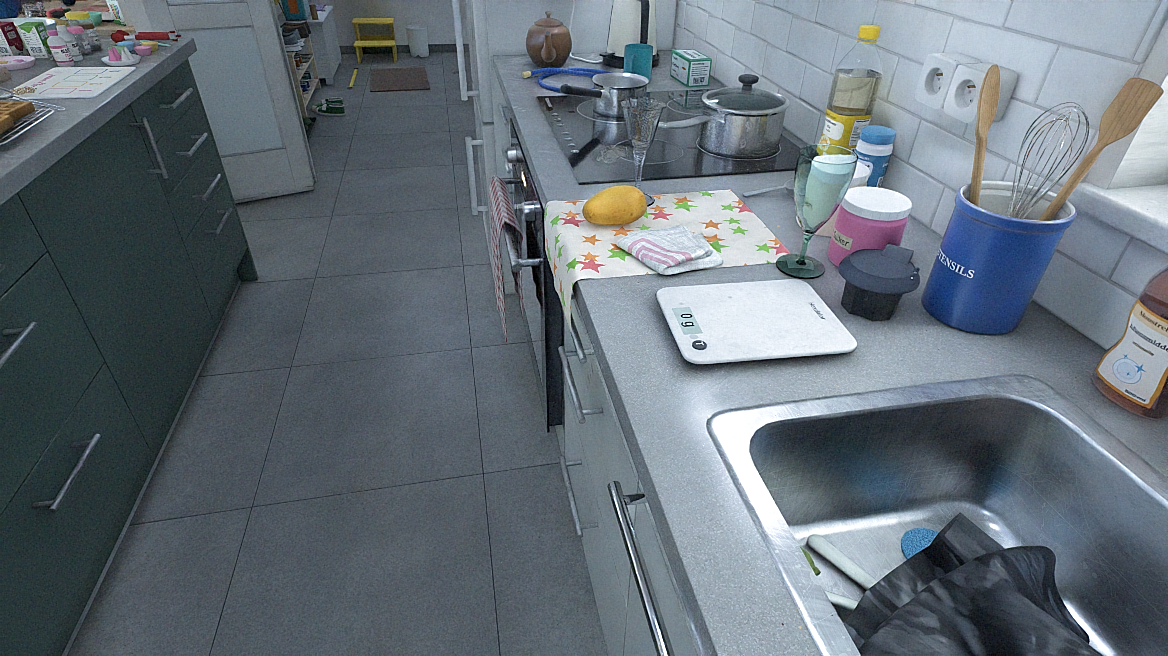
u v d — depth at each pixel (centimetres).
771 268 98.8
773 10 154.4
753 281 95.6
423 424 200.2
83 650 142.7
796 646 50.4
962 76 94.6
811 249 104.1
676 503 61.4
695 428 69.8
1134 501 65.3
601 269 97.7
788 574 55.1
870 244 94.5
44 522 128.5
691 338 80.4
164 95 200.9
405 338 237.0
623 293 92.3
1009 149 93.5
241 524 169.2
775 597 53.7
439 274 275.3
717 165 132.3
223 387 213.4
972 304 83.5
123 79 177.3
